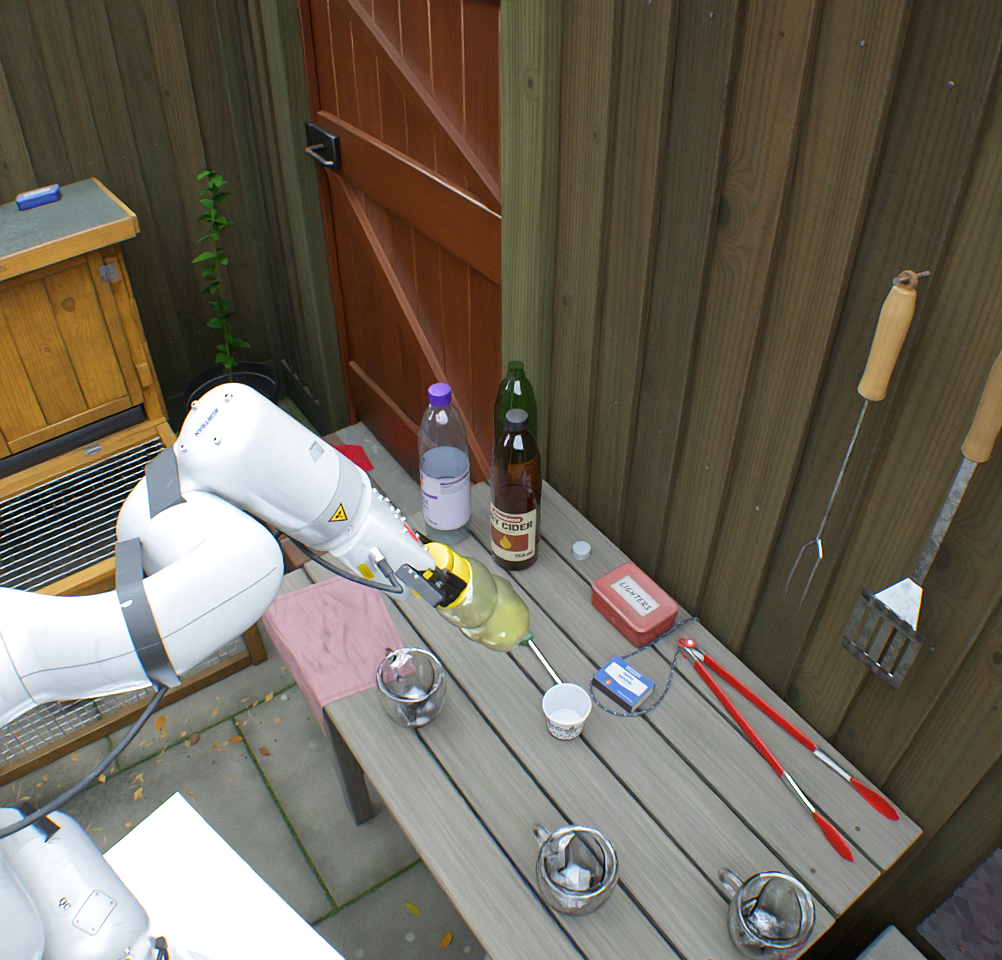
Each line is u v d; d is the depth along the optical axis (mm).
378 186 1762
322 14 1721
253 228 2504
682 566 1288
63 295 1689
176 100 2164
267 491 567
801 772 1051
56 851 657
